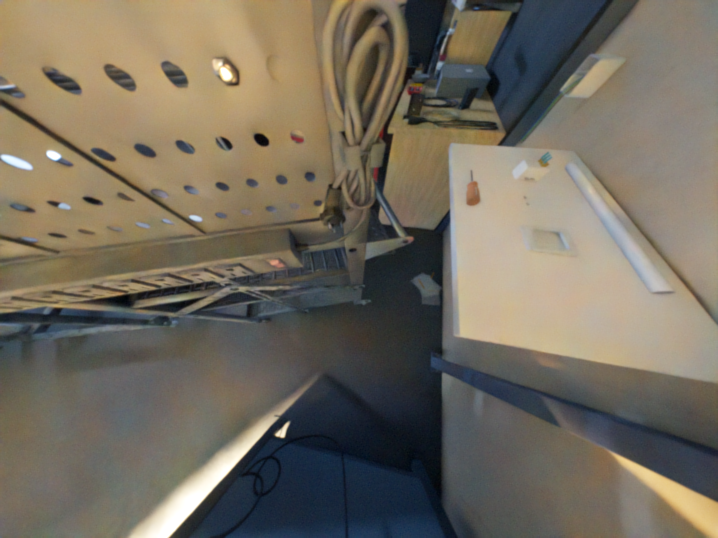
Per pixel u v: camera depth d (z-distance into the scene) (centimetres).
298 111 13.0
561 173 44.9
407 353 97.2
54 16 8.1
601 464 31.3
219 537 33.3
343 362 95.3
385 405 85.0
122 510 68.6
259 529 40.4
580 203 38.4
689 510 23.0
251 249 22.2
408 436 79.0
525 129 72.8
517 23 91.4
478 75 96.4
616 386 31.9
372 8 8.8
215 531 38.6
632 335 23.6
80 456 76.9
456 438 69.0
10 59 8.9
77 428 82.0
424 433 79.4
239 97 11.7
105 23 8.4
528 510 40.2
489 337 23.8
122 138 12.7
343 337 102.3
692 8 34.6
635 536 26.3
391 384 89.6
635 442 25.0
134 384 91.1
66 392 89.6
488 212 37.3
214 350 99.4
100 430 81.5
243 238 23.3
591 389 35.0
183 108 11.7
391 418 82.4
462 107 90.1
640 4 43.8
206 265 21.7
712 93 29.7
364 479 59.7
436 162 92.7
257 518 42.5
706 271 26.1
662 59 37.1
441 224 138.7
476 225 35.2
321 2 8.4
